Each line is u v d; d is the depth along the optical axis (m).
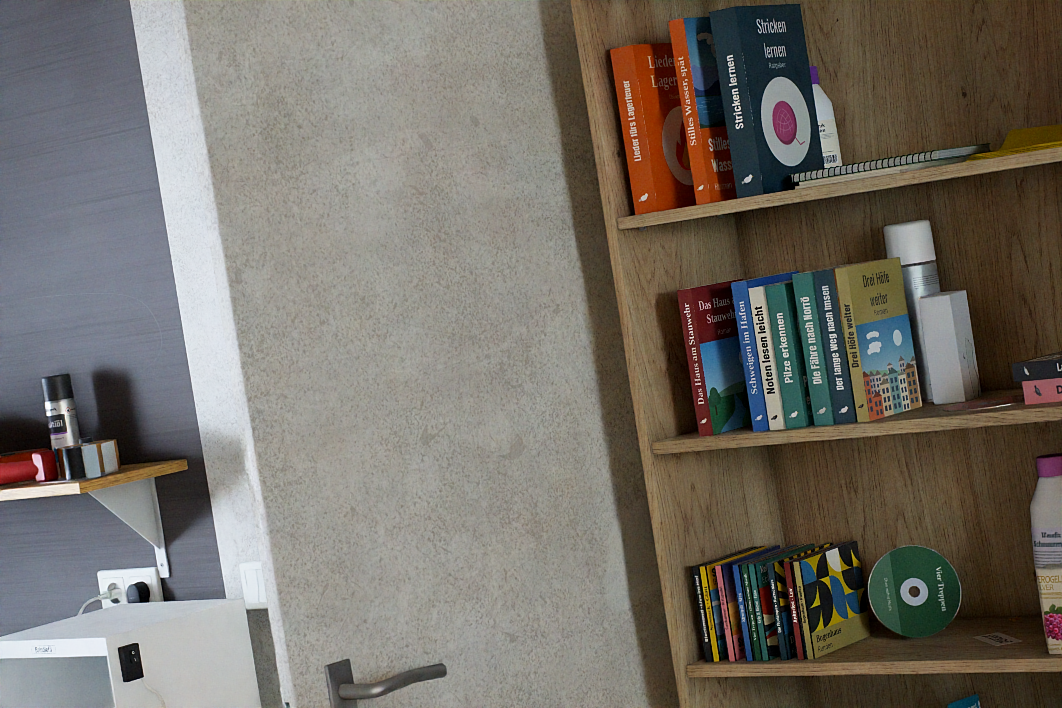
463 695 3.166
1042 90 3.185
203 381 4.239
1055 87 3.174
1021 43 3.195
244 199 2.966
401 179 3.165
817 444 3.462
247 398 2.943
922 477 3.366
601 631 3.372
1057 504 3.118
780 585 3.240
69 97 4.354
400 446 3.122
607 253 3.451
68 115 4.361
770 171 3.188
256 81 2.997
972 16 3.233
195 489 4.285
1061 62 3.164
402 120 3.176
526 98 3.355
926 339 3.196
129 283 4.321
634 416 3.463
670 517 3.322
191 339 4.244
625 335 3.302
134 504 4.319
